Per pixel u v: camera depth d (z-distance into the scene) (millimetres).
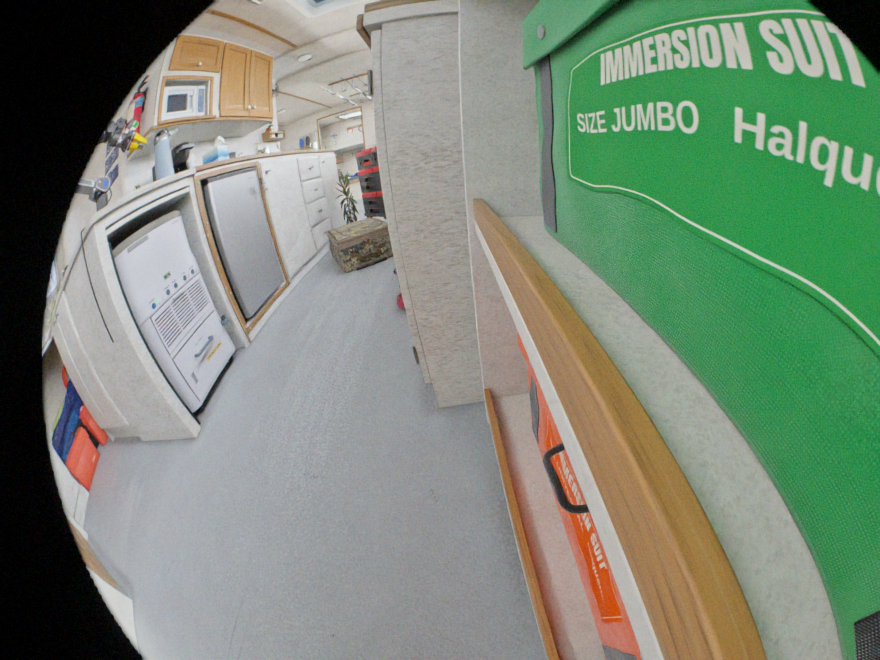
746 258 84
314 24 586
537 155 355
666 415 121
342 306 1230
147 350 393
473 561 465
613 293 210
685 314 135
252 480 540
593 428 94
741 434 106
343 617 345
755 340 89
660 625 52
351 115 3792
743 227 82
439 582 430
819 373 60
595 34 99
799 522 65
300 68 1166
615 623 212
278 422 700
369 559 450
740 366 101
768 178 60
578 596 344
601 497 93
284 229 1312
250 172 857
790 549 62
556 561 391
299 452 629
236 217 838
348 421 719
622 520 77
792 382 73
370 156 1897
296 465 598
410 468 620
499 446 525
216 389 798
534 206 409
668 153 105
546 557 397
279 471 577
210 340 728
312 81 1593
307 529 475
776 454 83
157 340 450
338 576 410
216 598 261
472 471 619
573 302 198
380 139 343
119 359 301
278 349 989
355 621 345
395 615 369
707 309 117
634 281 174
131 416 426
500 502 562
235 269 893
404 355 933
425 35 230
